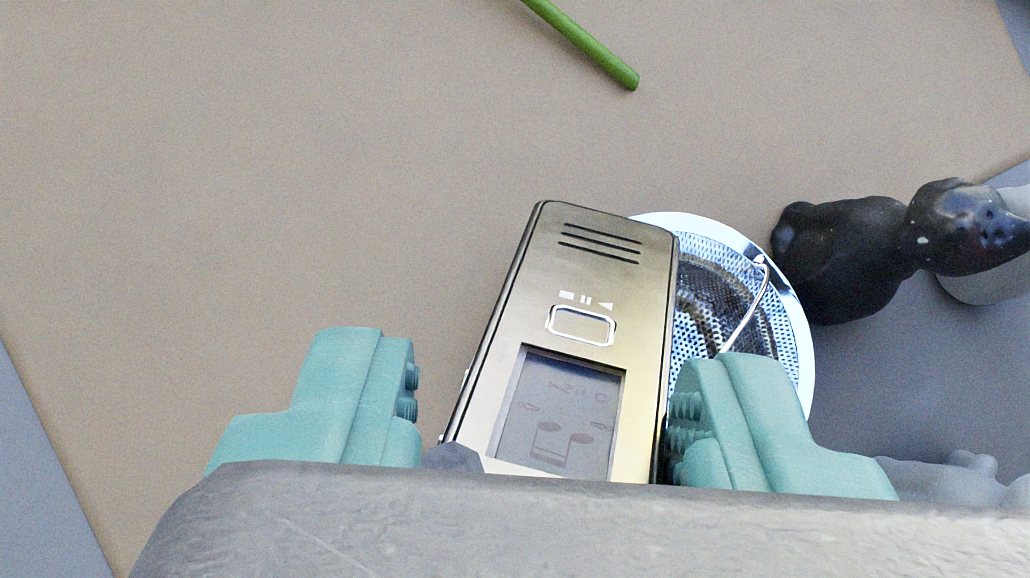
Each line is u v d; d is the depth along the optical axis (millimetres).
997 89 503
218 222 420
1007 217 375
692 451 107
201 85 422
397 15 442
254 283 421
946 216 369
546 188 450
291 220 426
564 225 178
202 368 414
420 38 443
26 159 406
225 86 424
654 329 154
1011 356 494
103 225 410
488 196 445
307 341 423
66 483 400
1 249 401
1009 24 507
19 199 404
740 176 470
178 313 413
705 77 470
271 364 420
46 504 398
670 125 465
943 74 497
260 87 427
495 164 446
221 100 424
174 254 415
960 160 495
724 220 467
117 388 407
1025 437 492
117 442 405
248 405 417
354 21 438
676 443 127
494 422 127
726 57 473
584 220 181
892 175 487
